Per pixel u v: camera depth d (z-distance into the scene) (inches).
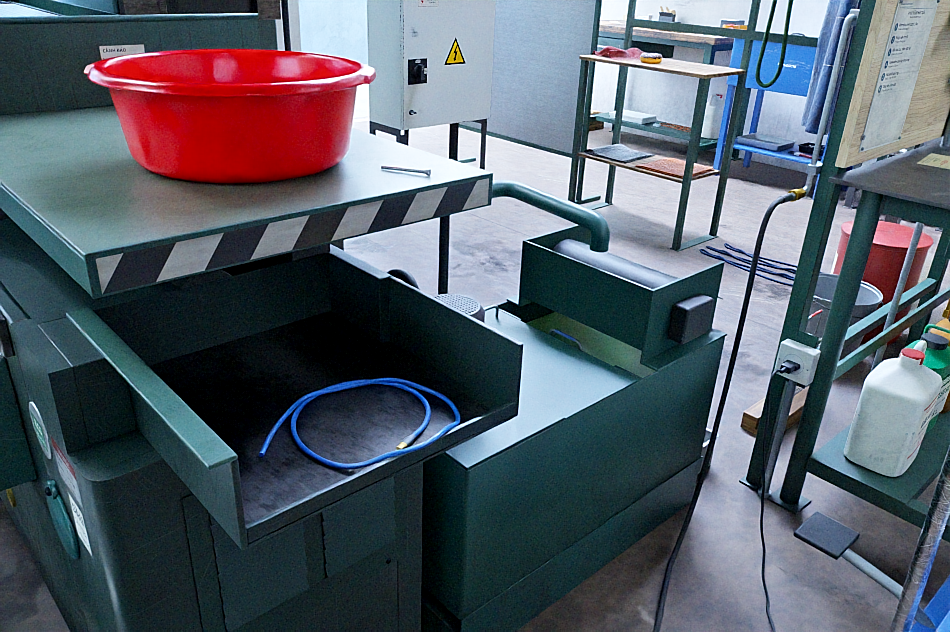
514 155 207.25
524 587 58.73
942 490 42.91
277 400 39.62
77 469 34.23
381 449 36.08
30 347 35.34
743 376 100.13
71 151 45.78
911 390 67.46
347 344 45.58
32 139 48.10
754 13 133.00
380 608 50.33
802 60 171.43
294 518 31.26
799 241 151.04
